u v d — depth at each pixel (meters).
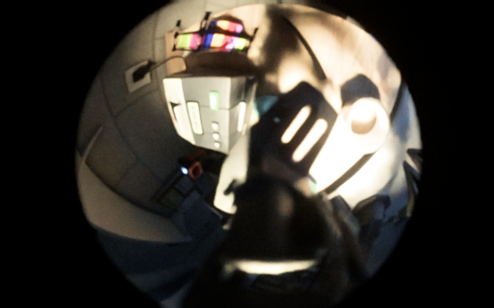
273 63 0.145
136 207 0.274
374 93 0.062
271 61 0.143
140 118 0.225
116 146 0.164
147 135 0.281
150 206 0.385
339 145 0.172
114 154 0.161
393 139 0.074
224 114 0.170
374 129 0.094
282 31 0.085
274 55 0.131
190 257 1.219
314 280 0.671
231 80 0.124
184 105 0.165
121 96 0.116
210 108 0.164
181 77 0.125
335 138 0.170
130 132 0.207
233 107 0.169
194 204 0.821
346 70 0.078
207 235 1.599
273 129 0.085
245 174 0.086
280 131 0.071
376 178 0.153
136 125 0.221
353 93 0.096
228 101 0.150
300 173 0.083
